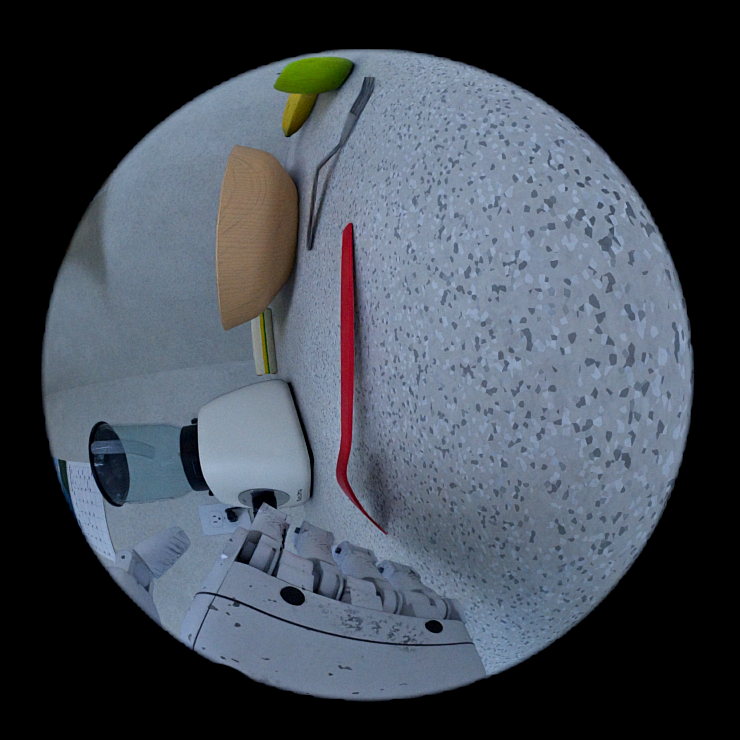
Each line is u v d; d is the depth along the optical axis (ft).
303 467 1.065
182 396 1.988
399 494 0.469
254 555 0.187
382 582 0.242
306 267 0.860
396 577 0.294
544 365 0.203
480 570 0.279
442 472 0.352
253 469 0.990
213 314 1.887
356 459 0.644
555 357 0.192
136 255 1.183
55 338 0.930
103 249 0.940
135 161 0.580
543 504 0.204
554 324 0.188
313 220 0.749
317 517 1.304
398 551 0.498
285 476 1.036
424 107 0.239
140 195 0.867
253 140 1.001
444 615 0.199
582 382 0.169
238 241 0.714
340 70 0.338
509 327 0.234
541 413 0.210
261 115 0.864
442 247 0.297
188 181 1.018
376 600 0.184
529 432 0.223
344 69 0.338
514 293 0.221
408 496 0.441
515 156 0.166
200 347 2.070
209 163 0.995
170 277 1.469
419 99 0.237
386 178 0.371
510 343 0.236
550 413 0.201
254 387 1.243
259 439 1.044
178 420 1.849
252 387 1.243
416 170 0.303
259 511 0.311
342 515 0.844
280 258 0.905
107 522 1.005
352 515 0.743
